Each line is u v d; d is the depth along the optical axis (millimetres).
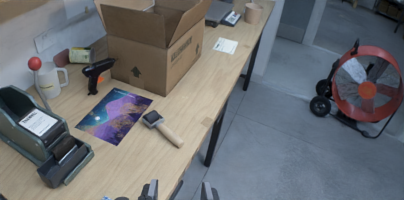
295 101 2295
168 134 802
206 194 217
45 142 667
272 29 2097
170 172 732
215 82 1029
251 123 2108
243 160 1840
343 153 1813
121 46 928
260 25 1446
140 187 701
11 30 884
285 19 3074
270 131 2032
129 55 934
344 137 1934
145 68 930
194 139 817
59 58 1141
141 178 722
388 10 4281
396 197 1456
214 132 1562
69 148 727
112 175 732
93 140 830
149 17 760
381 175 1617
